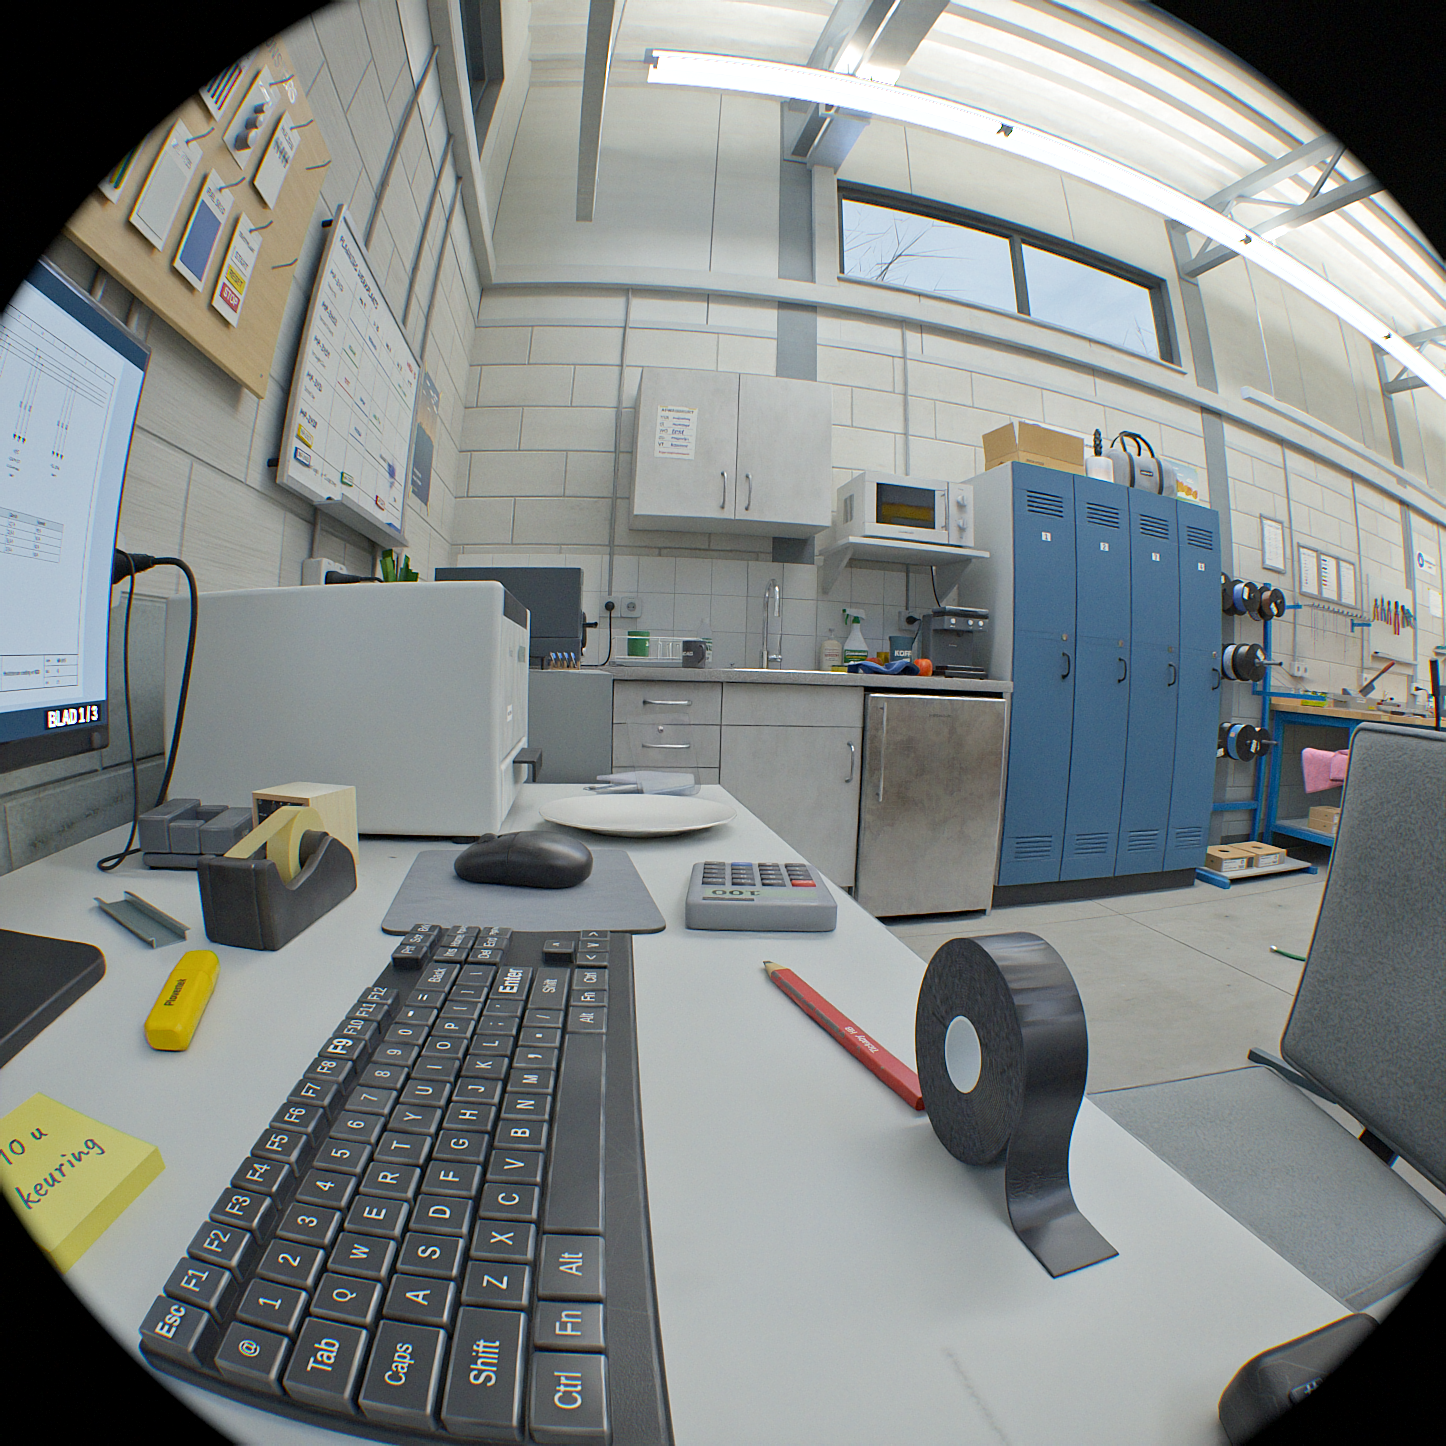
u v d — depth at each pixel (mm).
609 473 3060
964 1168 244
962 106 2219
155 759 781
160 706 792
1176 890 3229
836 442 3222
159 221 475
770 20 2305
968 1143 242
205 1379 93
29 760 328
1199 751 3162
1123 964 2355
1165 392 3515
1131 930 2703
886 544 2878
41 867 470
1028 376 3360
